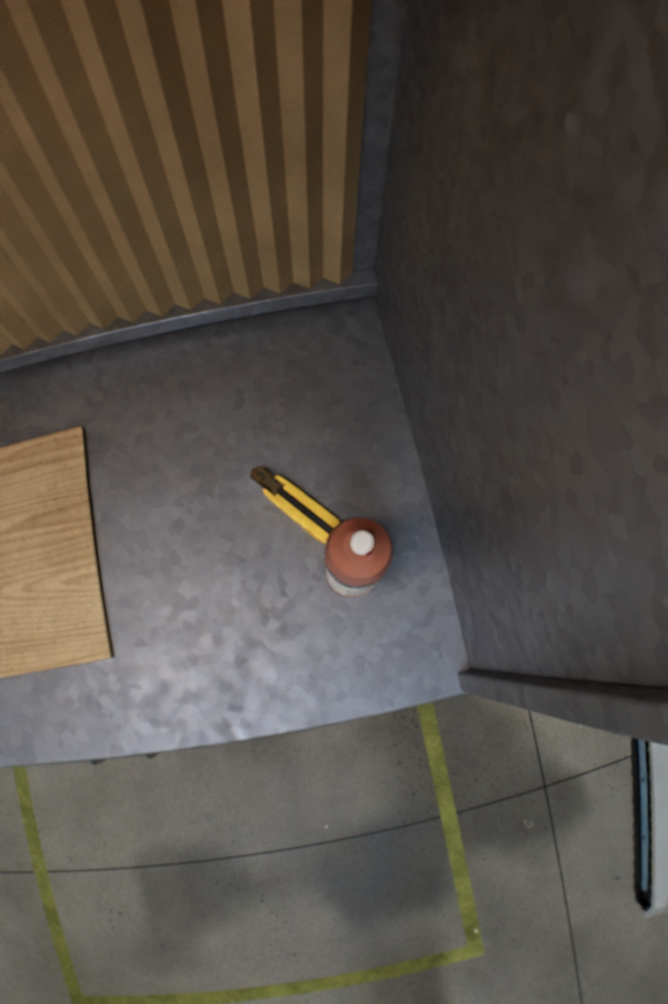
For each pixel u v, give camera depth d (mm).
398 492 711
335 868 1323
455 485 579
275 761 1407
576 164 237
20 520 675
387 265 671
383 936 1265
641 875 1296
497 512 467
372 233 677
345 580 519
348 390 750
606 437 276
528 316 335
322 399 745
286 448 724
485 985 1215
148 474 710
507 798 1385
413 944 1257
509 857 1335
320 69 424
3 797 1335
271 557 683
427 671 648
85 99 392
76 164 463
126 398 740
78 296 646
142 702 628
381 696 639
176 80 400
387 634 660
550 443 344
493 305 385
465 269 421
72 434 711
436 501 673
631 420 250
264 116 454
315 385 751
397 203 562
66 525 675
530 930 1267
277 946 1249
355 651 653
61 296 636
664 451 228
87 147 434
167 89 401
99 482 705
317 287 739
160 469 712
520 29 238
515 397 384
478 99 314
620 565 283
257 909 1281
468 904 1293
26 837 1305
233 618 661
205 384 748
